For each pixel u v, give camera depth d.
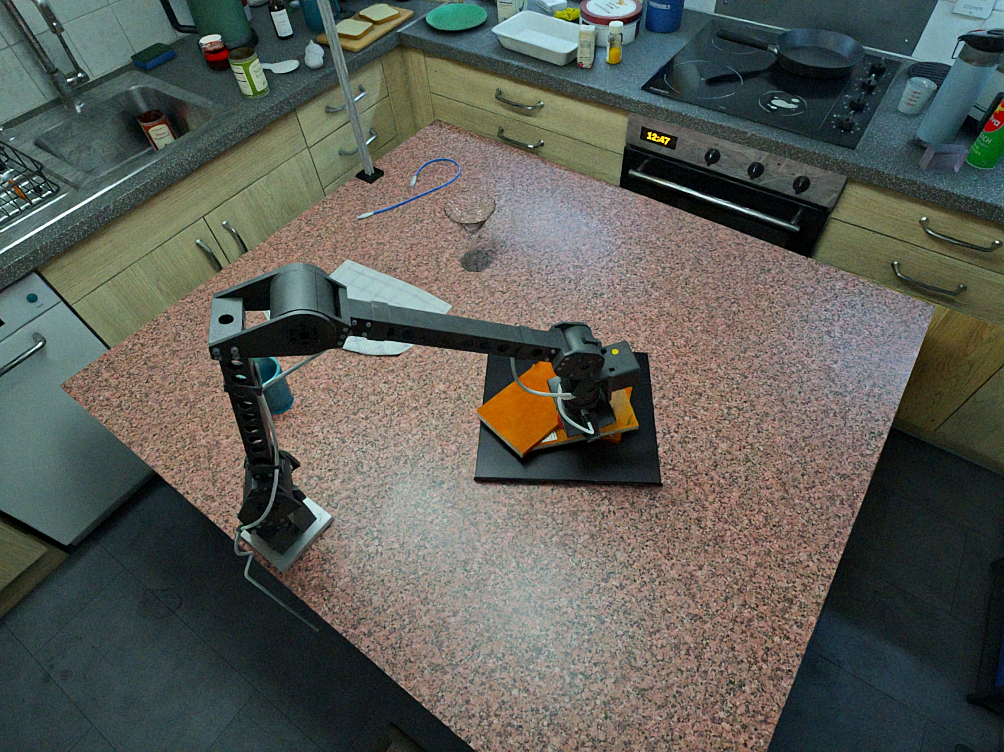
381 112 1.983
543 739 0.842
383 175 1.699
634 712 0.860
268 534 0.959
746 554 0.997
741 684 0.877
